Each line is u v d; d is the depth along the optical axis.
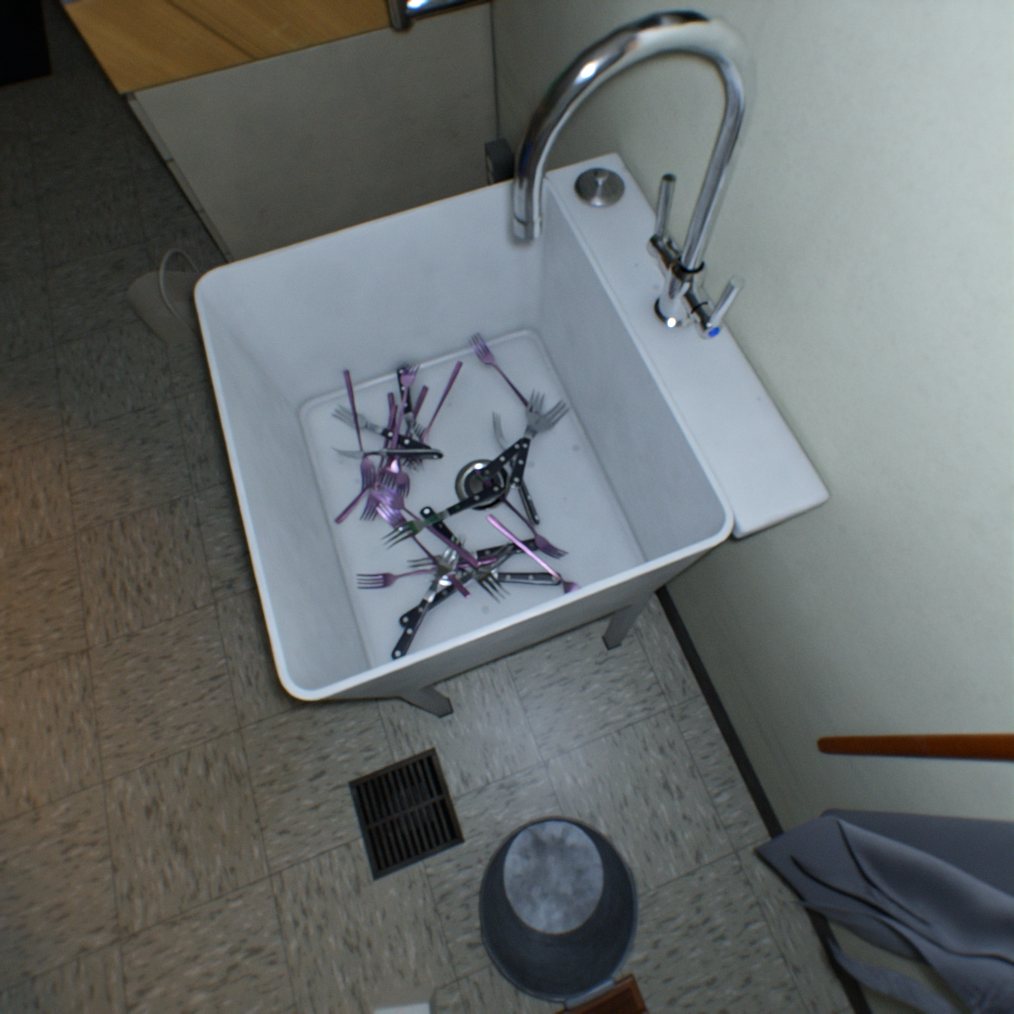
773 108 0.564
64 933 1.244
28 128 2.131
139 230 1.952
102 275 1.884
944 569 0.560
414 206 1.504
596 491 1.007
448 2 0.824
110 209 1.987
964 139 0.409
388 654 0.912
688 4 0.627
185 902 1.262
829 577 0.746
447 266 0.930
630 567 0.959
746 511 0.663
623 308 0.766
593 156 0.972
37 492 1.612
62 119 2.147
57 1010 1.197
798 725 0.976
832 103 0.500
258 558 0.648
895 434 0.560
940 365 0.488
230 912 1.254
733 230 0.688
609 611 0.924
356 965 1.219
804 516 0.753
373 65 1.180
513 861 1.280
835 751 0.816
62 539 1.562
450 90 1.280
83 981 1.214
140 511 1.589
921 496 0.556
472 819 1.316
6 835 1.311
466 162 1.449
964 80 0.397
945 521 0.539
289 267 0.828
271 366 0.961
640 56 0.428
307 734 1.383
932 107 0.422
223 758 1.365
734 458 0.687
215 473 1.628
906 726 0.699
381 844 1.314
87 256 1.913
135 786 1.344
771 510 0.663
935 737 0.613
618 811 1.319
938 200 0.441
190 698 1.413
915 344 0.504
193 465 1.638
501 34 1.177
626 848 1.292
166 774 1.353
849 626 0.741
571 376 1.015
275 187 1.324
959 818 0.631
